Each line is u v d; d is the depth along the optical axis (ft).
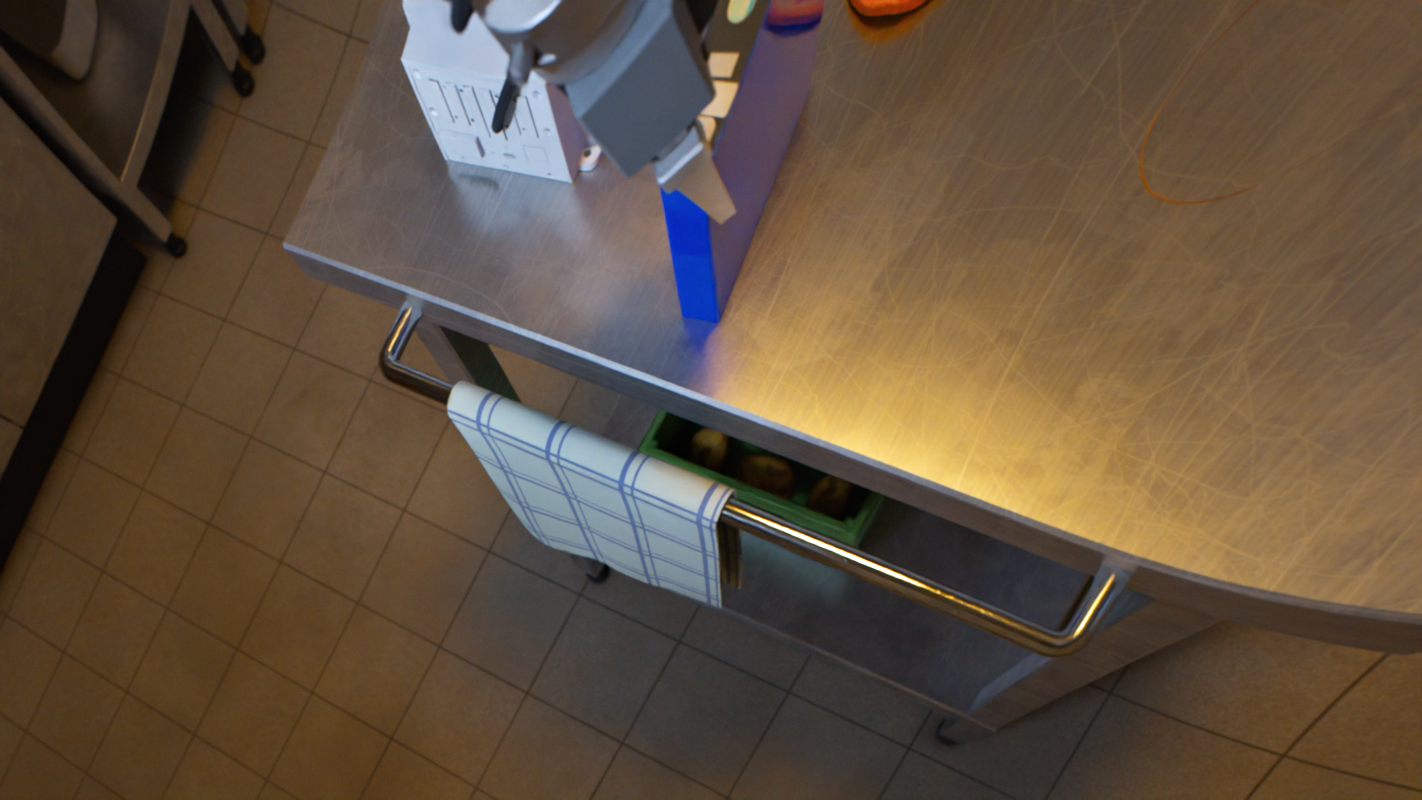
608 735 4.768
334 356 5.508
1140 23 1.583
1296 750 3.812
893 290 1.656
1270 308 1.485
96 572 6.013
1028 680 2.691
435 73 1.750
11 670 6.203
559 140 1.770
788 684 4.483
